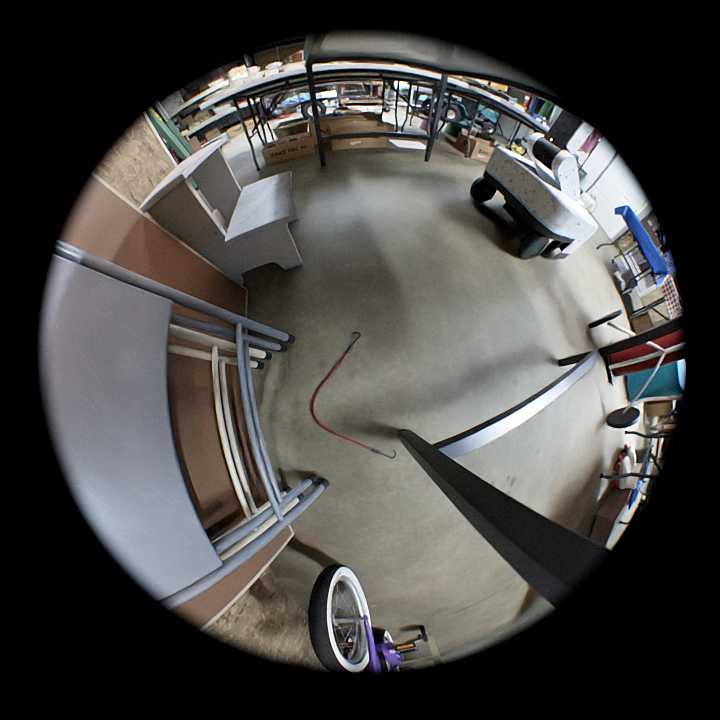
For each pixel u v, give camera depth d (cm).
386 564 35.1
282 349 48.9
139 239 15.3
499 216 70.3
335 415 48.2
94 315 5.9
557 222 34.6
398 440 46.4
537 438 44.0
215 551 9.9
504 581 24.6
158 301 15.6
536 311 55.7
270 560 24.1
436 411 48.1
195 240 32.6
